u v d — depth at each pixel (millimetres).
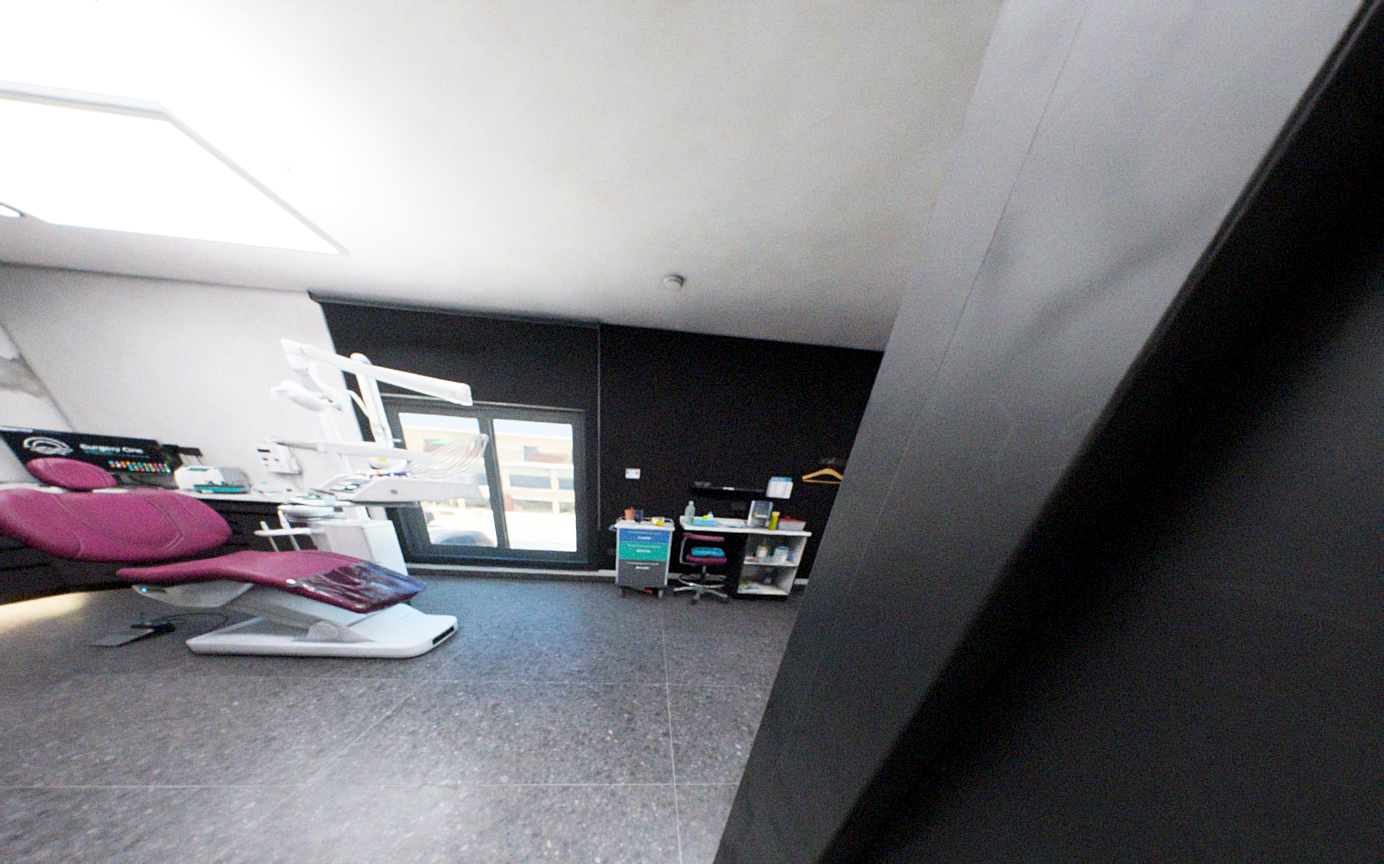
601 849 881
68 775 992
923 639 61
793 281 1774
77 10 870
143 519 1596
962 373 57
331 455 1790
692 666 1837
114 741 1120
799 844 99
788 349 2485
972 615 52
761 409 2669
